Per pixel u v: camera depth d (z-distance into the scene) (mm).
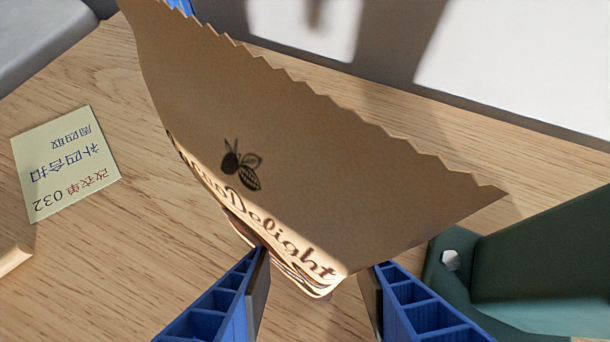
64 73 285
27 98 268
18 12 354
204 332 65
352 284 186
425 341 53
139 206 213
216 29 342
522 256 133
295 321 175
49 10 356
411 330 55
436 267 179
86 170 227
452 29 228
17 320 175
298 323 174
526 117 265
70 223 206
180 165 231
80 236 201
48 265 191
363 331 172
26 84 277
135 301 180
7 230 203
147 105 264
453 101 285
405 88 296
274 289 184
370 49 275
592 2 179
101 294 182
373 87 276
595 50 199
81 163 230
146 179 224
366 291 87
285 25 294
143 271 189
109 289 184
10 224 205
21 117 256
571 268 104
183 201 215
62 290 183
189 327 65
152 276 188
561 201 216
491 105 270
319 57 311
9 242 199
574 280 101
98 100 267
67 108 262
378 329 74
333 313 177
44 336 170
